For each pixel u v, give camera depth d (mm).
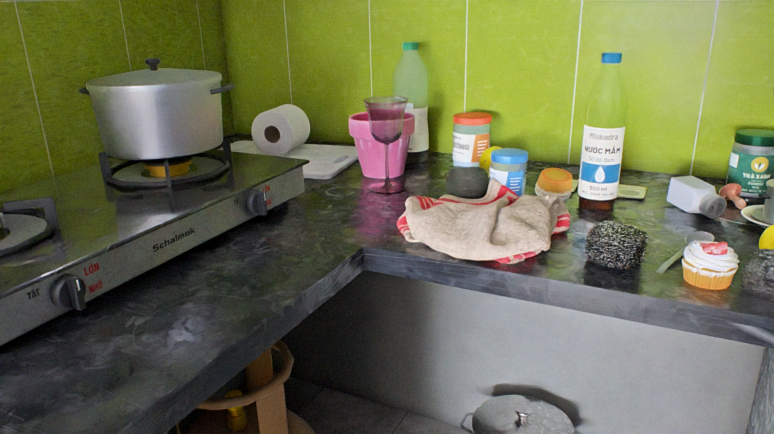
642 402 1477
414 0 1406
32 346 693
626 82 1257
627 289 787
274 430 1040
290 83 1637
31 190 996
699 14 1159
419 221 942
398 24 1443
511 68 1356
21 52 1183
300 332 1932
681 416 1443
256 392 991
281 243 967
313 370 1962
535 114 1365
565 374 1548
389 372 1817
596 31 1252
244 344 704
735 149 1119
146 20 1441
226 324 729
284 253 929
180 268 886
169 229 860
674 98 1226
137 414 573
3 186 1188
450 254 896
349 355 1868
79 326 733
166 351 676
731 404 1379
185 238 891
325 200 1167
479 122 1302
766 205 973
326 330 1878
